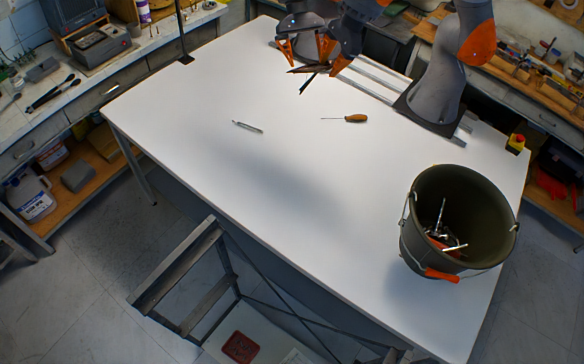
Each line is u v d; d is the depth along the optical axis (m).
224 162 1.089
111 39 1.233
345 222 1.011
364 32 2.498
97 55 1.201
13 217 1.164
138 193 1.799
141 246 1.614
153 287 0.691
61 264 1.466
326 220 1.007
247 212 0.988
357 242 0.975
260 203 1.013
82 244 1.556
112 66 1.265
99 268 1.500
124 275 1.505
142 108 1.194
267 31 1.624
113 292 1.443
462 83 1.192
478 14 0.912
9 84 1.137
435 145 1.268
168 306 1.456
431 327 0.841
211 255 1.648
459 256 0.982
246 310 1.403
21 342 1.176
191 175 1.040
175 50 1.589
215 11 1.617
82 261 1.502
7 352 1.122
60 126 1.213
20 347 1.160
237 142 1.147
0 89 1.112
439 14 1.770
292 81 1.389
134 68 1.424
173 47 1.565
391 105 1.365
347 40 0.741
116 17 1.505
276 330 1.368
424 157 1.220
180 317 1.435
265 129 1.201
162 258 1.596
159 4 1.568
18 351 1.145
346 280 0.900
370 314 0.850
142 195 1.795
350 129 1.256
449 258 0.715
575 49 1.682
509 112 2.282
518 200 1.157
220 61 1.423
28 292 1.333
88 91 1.260
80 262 1.496
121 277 1.496
